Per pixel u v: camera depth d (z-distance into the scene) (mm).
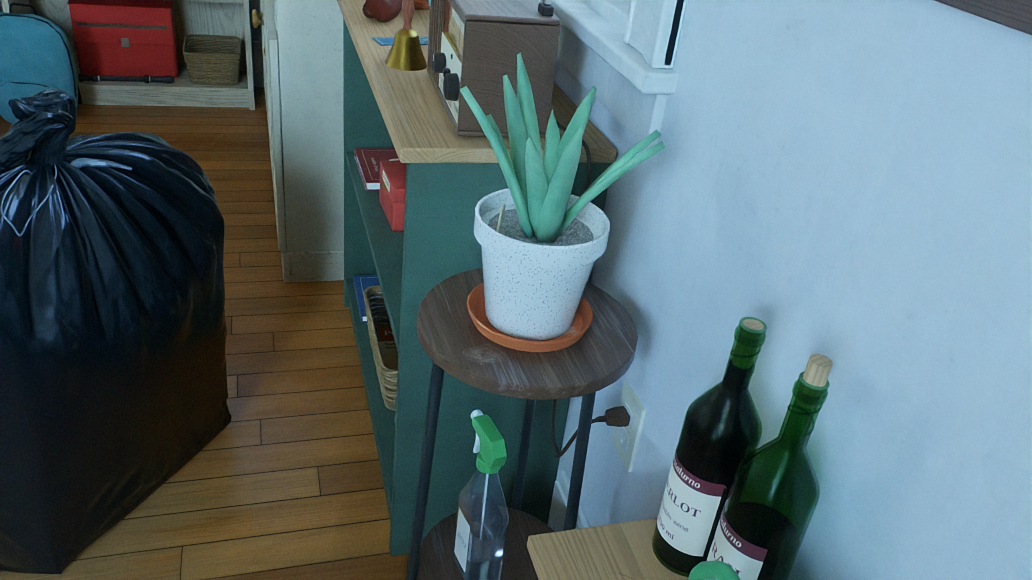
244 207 2656
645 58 1073
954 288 644
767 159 871
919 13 665
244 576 1480
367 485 1698
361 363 2006
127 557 1486
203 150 2986
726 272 958
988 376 618
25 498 1324
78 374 1291
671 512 871
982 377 623
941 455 665
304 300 2245
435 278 1264
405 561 1547
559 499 1515
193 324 1516
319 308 2221
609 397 1308
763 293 889
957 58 631
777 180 856
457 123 1168
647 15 1077
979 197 618
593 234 1009
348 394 1933
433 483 1486
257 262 2382
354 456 1764
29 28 2868
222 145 3042
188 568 1481
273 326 2127
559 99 1385
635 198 1180
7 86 2914
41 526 1365
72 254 1254
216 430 1752
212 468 1690
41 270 1222
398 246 1644
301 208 2213
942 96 646
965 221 631
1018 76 582
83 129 3018
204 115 3263
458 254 1253
